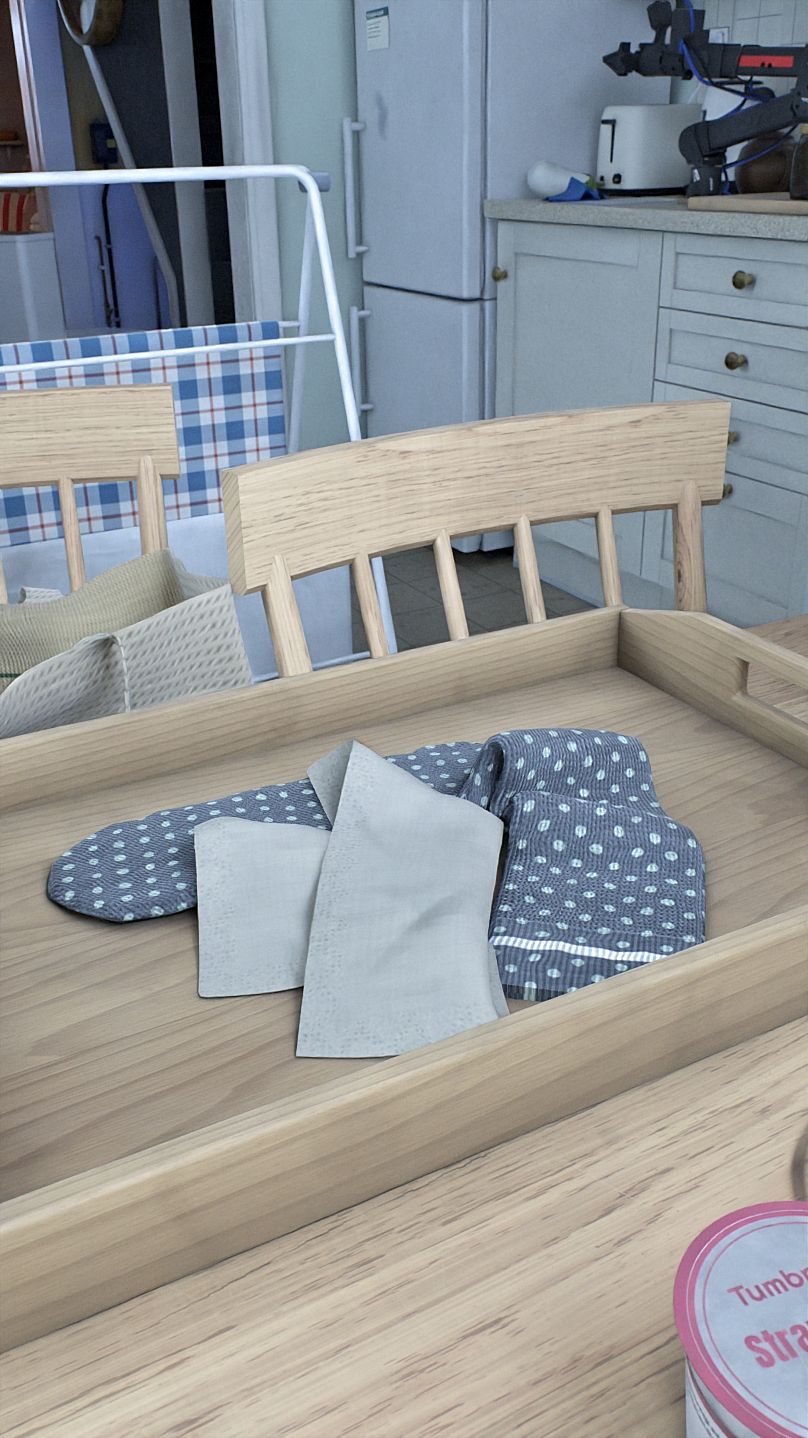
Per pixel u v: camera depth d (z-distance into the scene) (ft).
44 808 1.999
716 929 1.650
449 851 1.697
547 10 9.253
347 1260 1.211
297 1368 1.105
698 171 7.969
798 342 7.168
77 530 3.480
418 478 2.788
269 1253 1.220
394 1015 1.453
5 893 1.772
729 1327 0.882
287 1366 1.108
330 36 10.411
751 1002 1.460
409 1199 1.279
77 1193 1.105
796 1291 0.908
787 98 7.394
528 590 2.994
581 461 2.979
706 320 7.783
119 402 3.392
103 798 2.025
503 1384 1.087
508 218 9.171
